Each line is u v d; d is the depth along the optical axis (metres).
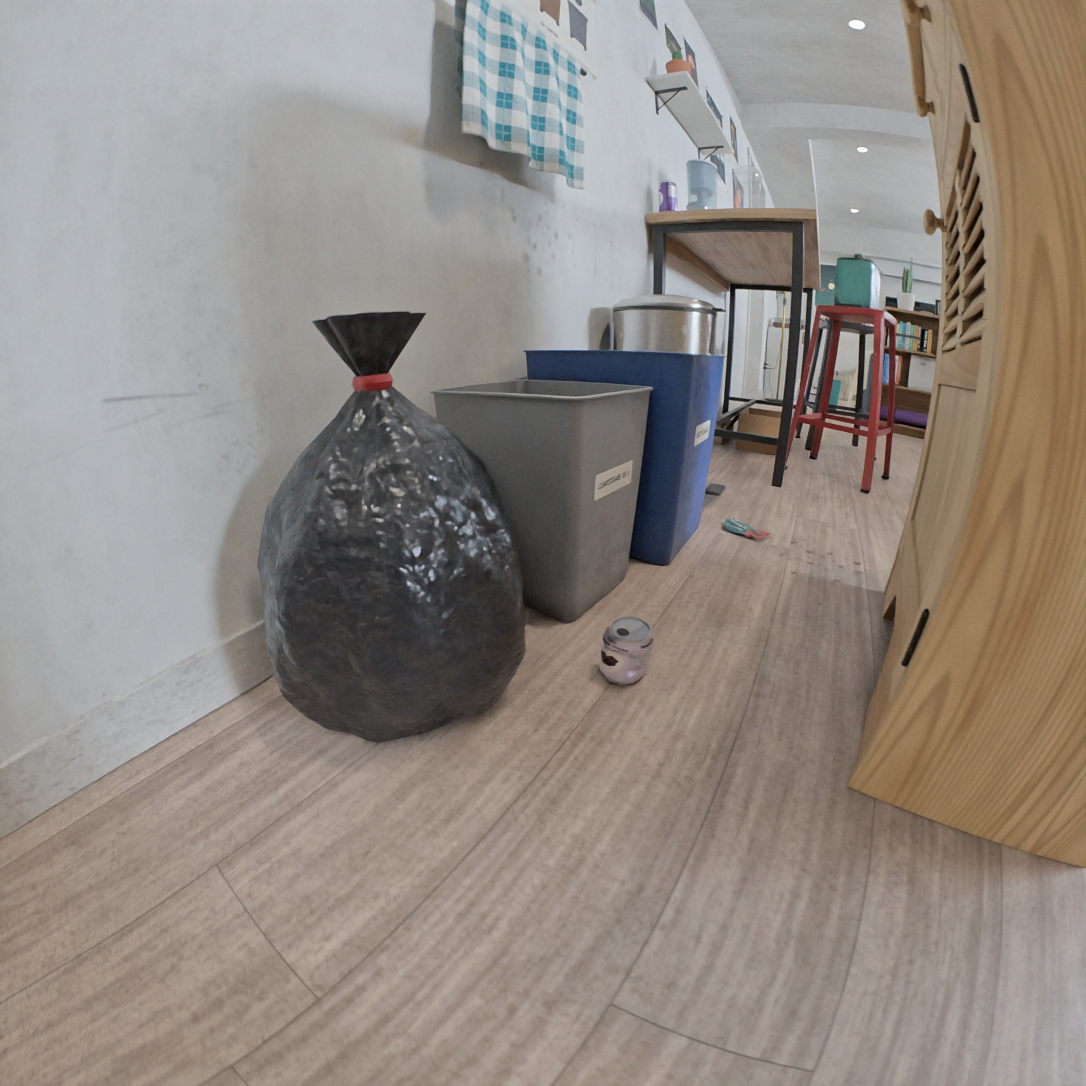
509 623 0.474
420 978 0.251
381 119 0.499
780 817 0.377
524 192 0.807
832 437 2.370
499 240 0.791
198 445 0.451
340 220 0.518
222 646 0.513
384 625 0.390
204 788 0.394
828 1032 0.169
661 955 0.268
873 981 0.196
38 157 0.153
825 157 2.775
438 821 0.397
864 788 0.378
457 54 0.494
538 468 0.631
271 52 0.314
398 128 0.529
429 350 0.727
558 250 0.956
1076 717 0.198
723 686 0.569
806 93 1.866
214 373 0.445
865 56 1.204
